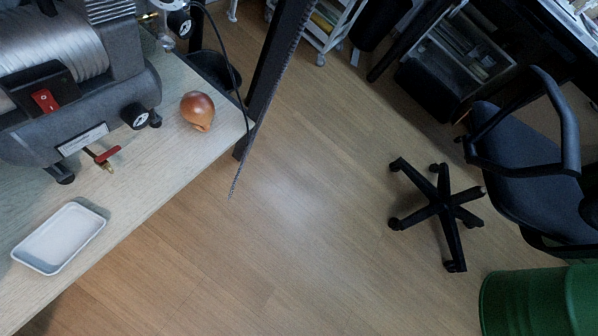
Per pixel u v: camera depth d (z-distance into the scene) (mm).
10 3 375
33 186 436
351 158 1163
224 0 1194
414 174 1140
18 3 389
